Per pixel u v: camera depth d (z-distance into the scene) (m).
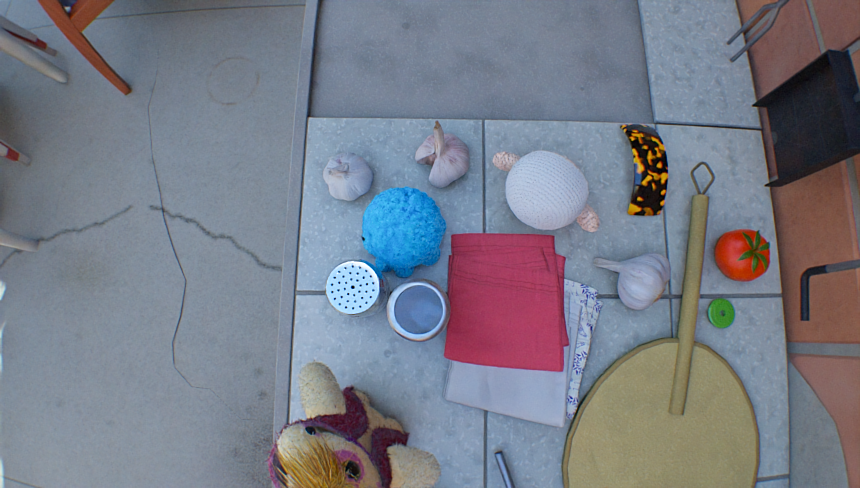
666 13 0.528
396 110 0.514
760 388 0.448
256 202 1.407
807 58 0.434
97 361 1.312
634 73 0.525
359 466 0.267
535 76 0.523
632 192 0.467
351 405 0.355
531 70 0.524
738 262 0.432
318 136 0.494
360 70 0.522
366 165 0.460
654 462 0.427
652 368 0.440
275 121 1.457
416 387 0.447
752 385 0.449
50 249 1.373
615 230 0.478
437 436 0.439
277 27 1.521
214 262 1.372
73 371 1.304
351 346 0.454
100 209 1.400
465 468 0.434
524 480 0.432
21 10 1.550
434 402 0.445
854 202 0.386
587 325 0.446
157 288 1.356
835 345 0.405
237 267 1.370
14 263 1.364
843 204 0.396
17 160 1.370
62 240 1.379
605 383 0.438
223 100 1.470
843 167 0.397
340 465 0.255
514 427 0.441
